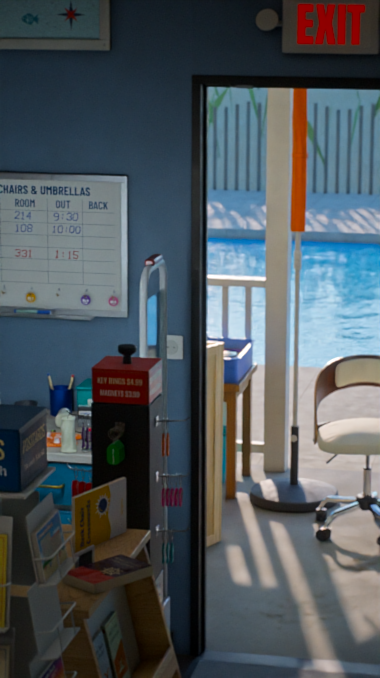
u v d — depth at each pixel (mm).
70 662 3771
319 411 10555
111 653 4062
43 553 3358
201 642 6476
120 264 6182
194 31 5968
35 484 3368
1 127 6185
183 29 5974
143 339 5705
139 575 3913
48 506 3450
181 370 6228
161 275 5937
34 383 6358
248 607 6921
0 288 6297
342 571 7330
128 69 6044
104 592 3849
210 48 5968
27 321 6314
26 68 6121
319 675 6246
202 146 6073
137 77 6043
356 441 7565
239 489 8458
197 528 6334
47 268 6243
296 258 8033
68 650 3766
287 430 8756
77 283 6231
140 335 5708
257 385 11194
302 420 10349
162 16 5980
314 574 7294
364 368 7937
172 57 6002
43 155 6173
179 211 6109
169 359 6229
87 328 6271
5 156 6204
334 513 7700
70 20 6033
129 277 6198
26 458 3331
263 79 5947
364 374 7938
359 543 7681
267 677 6228
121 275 6186
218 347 7527
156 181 6105
